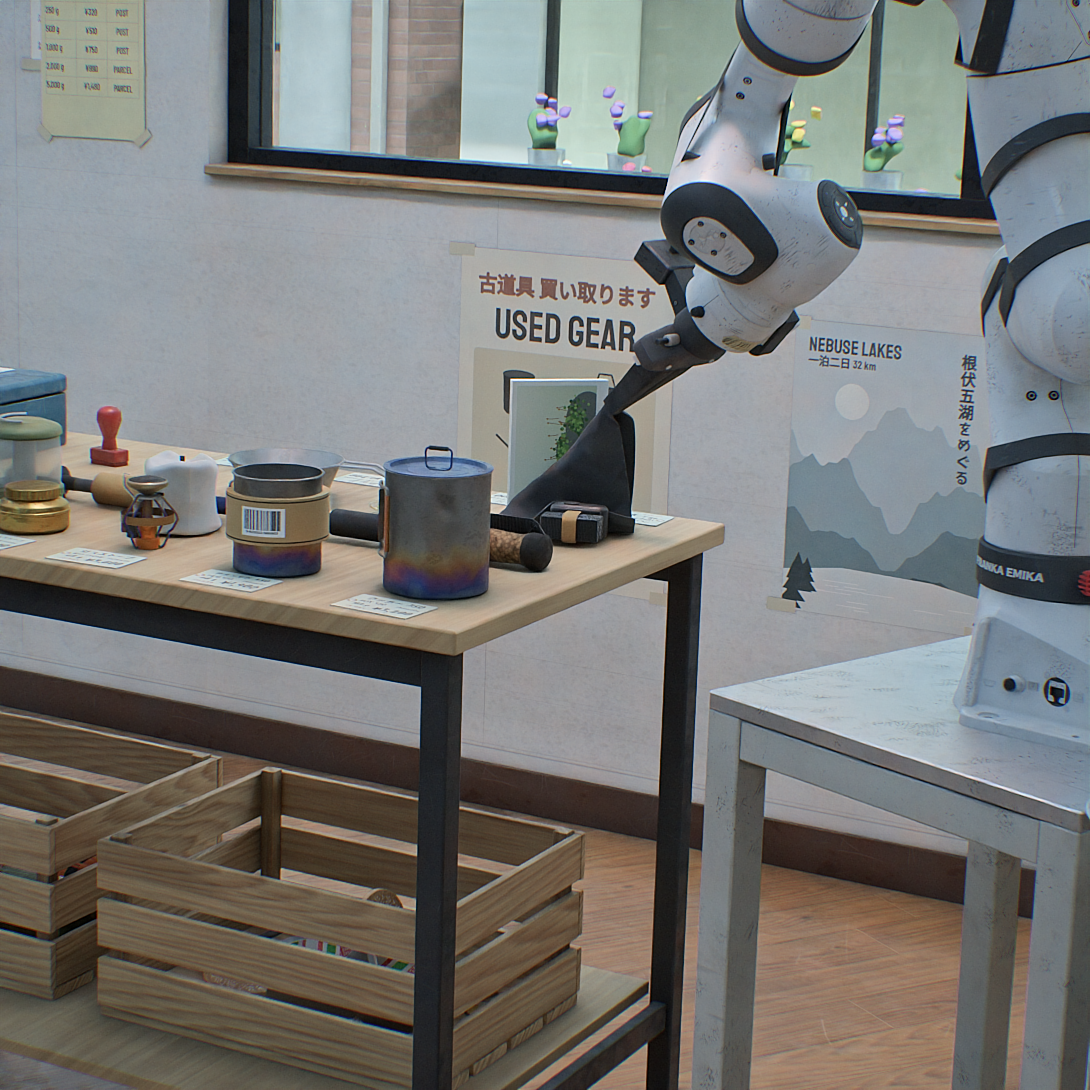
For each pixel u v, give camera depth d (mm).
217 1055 2496
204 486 2466
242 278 4011
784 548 3636
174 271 4073
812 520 3607
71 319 4191
